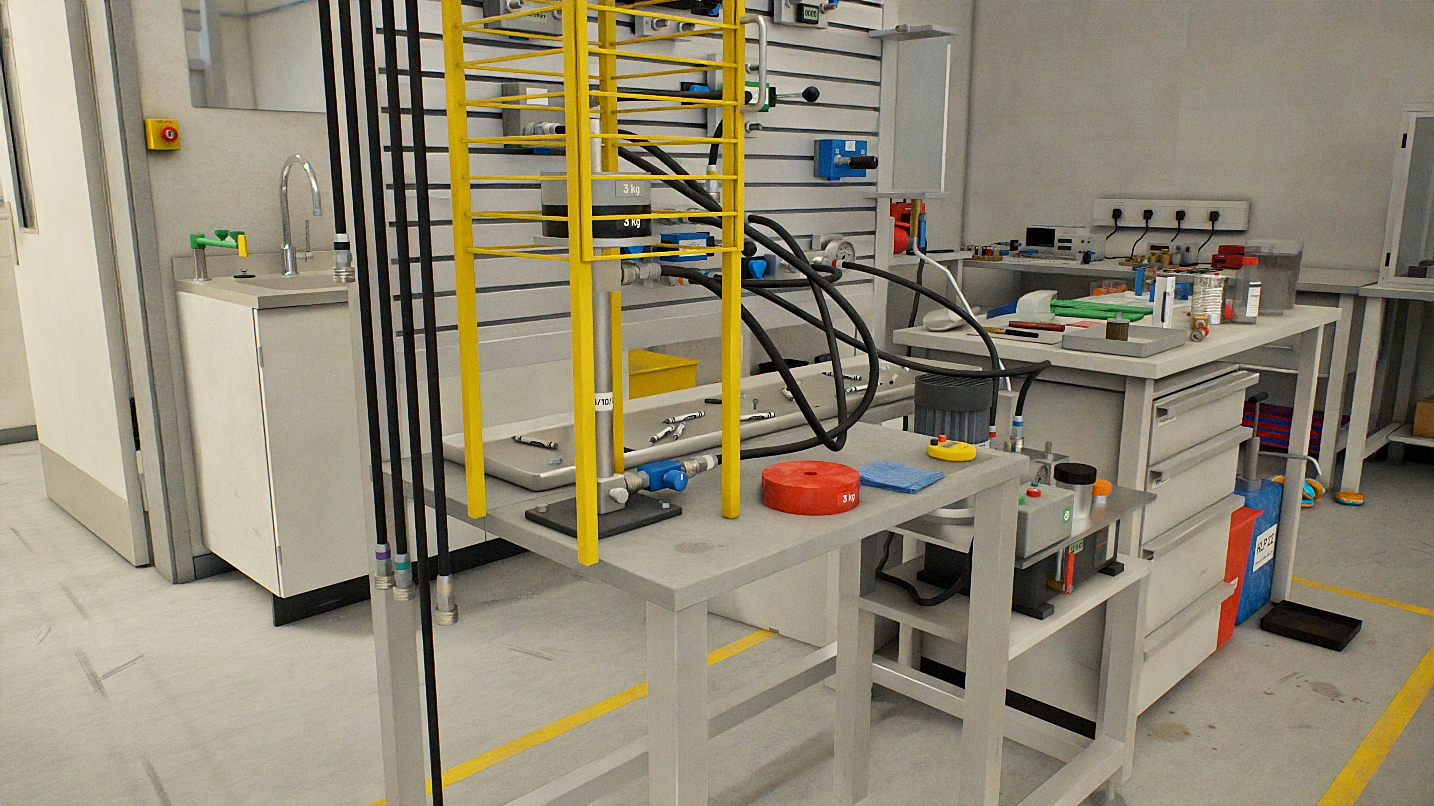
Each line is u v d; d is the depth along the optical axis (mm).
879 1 2067
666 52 1698
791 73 1935
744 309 1269
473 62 1073
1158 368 1936
